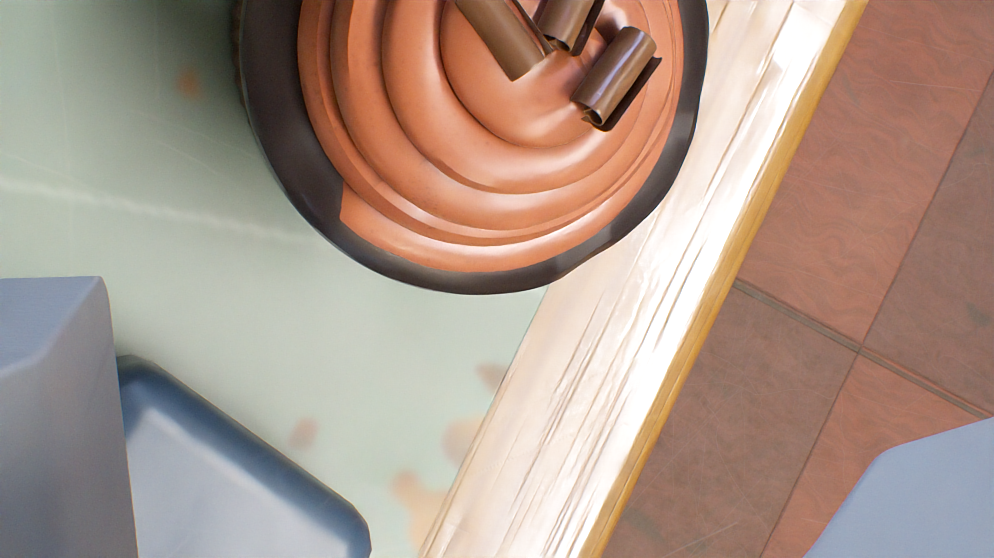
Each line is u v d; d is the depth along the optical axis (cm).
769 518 140.0
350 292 35.9
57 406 17.4
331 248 35.8
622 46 30.1
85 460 18.4
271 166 31.8
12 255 34.2
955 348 142.7
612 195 32.4
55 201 34.3
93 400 18.8
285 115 31.5
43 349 17.0
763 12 37.7
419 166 30.7
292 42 31.3
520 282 32.9
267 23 31.3
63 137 34.3
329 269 35.8
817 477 140.7
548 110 30.2
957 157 141.2
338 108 31.0
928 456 15.3
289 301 35.6
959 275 142.2
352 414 36.2
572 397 37.4
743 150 37.9
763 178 38.1
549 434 37.4
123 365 33.5
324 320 35.9
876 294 140.6
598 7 30.3
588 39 30.1
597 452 37.7
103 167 34.5
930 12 139.5
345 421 36.2
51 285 18.9
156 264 34.9
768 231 137.8
